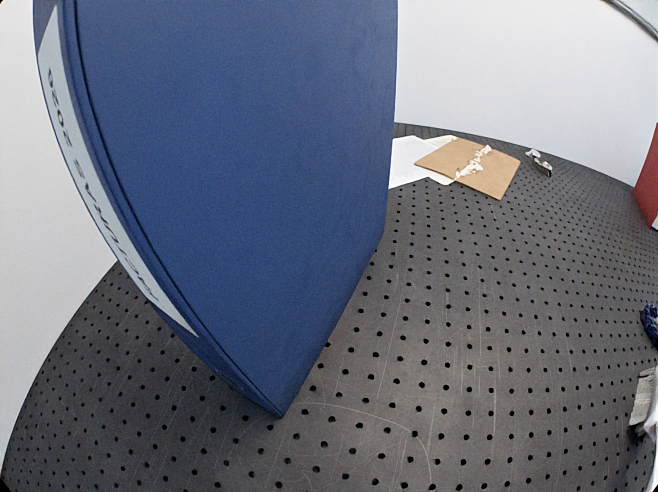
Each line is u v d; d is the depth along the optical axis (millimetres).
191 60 54
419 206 438
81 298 285
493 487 127
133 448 153
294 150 116
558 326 240
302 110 112
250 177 95
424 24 573
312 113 120
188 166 67
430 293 301
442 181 502
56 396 165
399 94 751
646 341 172
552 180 532
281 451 176
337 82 132
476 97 675
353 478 157
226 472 156
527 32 465
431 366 232
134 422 176
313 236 162
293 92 101
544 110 606
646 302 219
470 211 425
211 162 75
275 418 200
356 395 217
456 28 549
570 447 127
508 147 688
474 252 349
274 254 126
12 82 96
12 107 113
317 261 179
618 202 467
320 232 170
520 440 155
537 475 120
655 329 162
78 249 278
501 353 231
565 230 378
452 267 330
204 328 91
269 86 87
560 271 306
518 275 310
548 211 425
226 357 107
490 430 171
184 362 238
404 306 290
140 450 154
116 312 281
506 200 452
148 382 214
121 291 309
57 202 230
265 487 149
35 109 153
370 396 215
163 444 165
